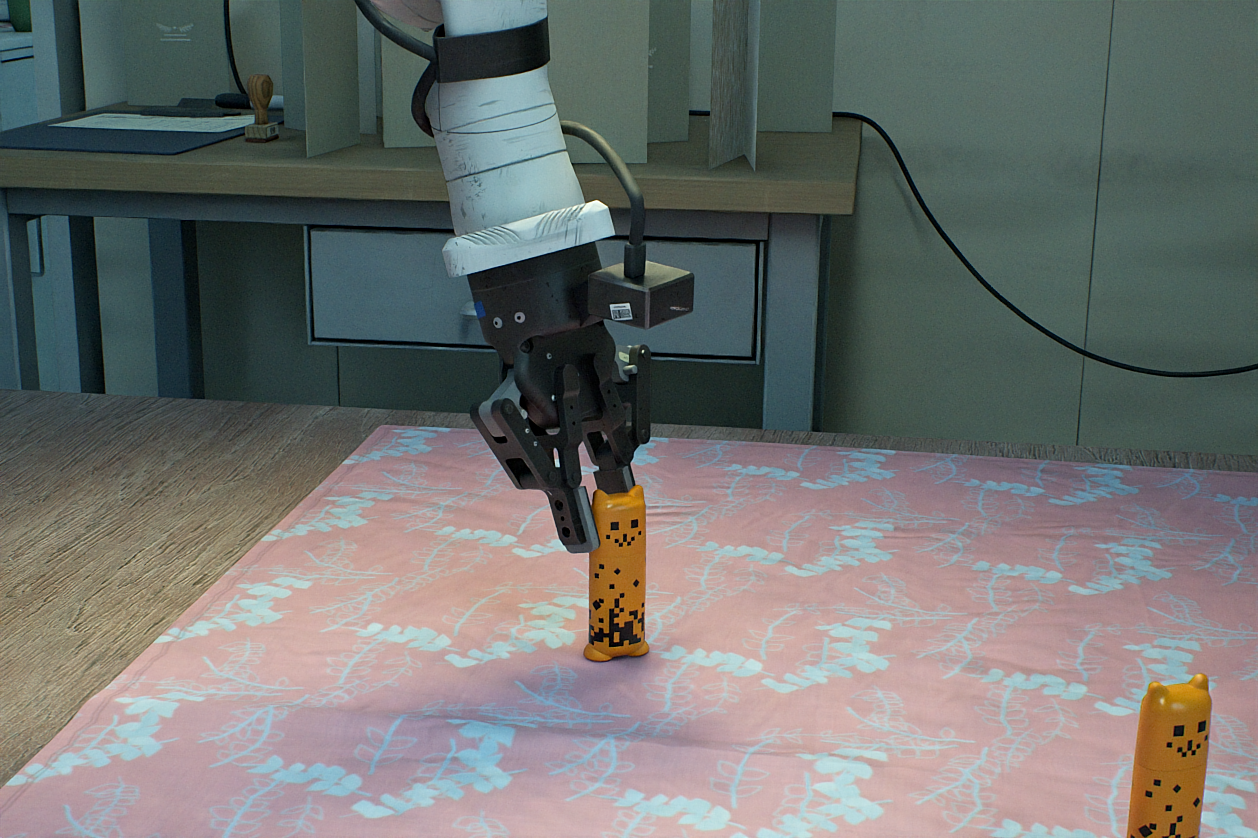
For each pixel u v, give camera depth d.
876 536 1.265
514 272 0.984
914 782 0.905
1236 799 0.892
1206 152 2.048
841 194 1.573
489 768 0.916
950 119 2.078
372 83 1.852
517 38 0.967
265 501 1.327
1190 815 0.788
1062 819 0.871
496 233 0.945
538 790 0.893
